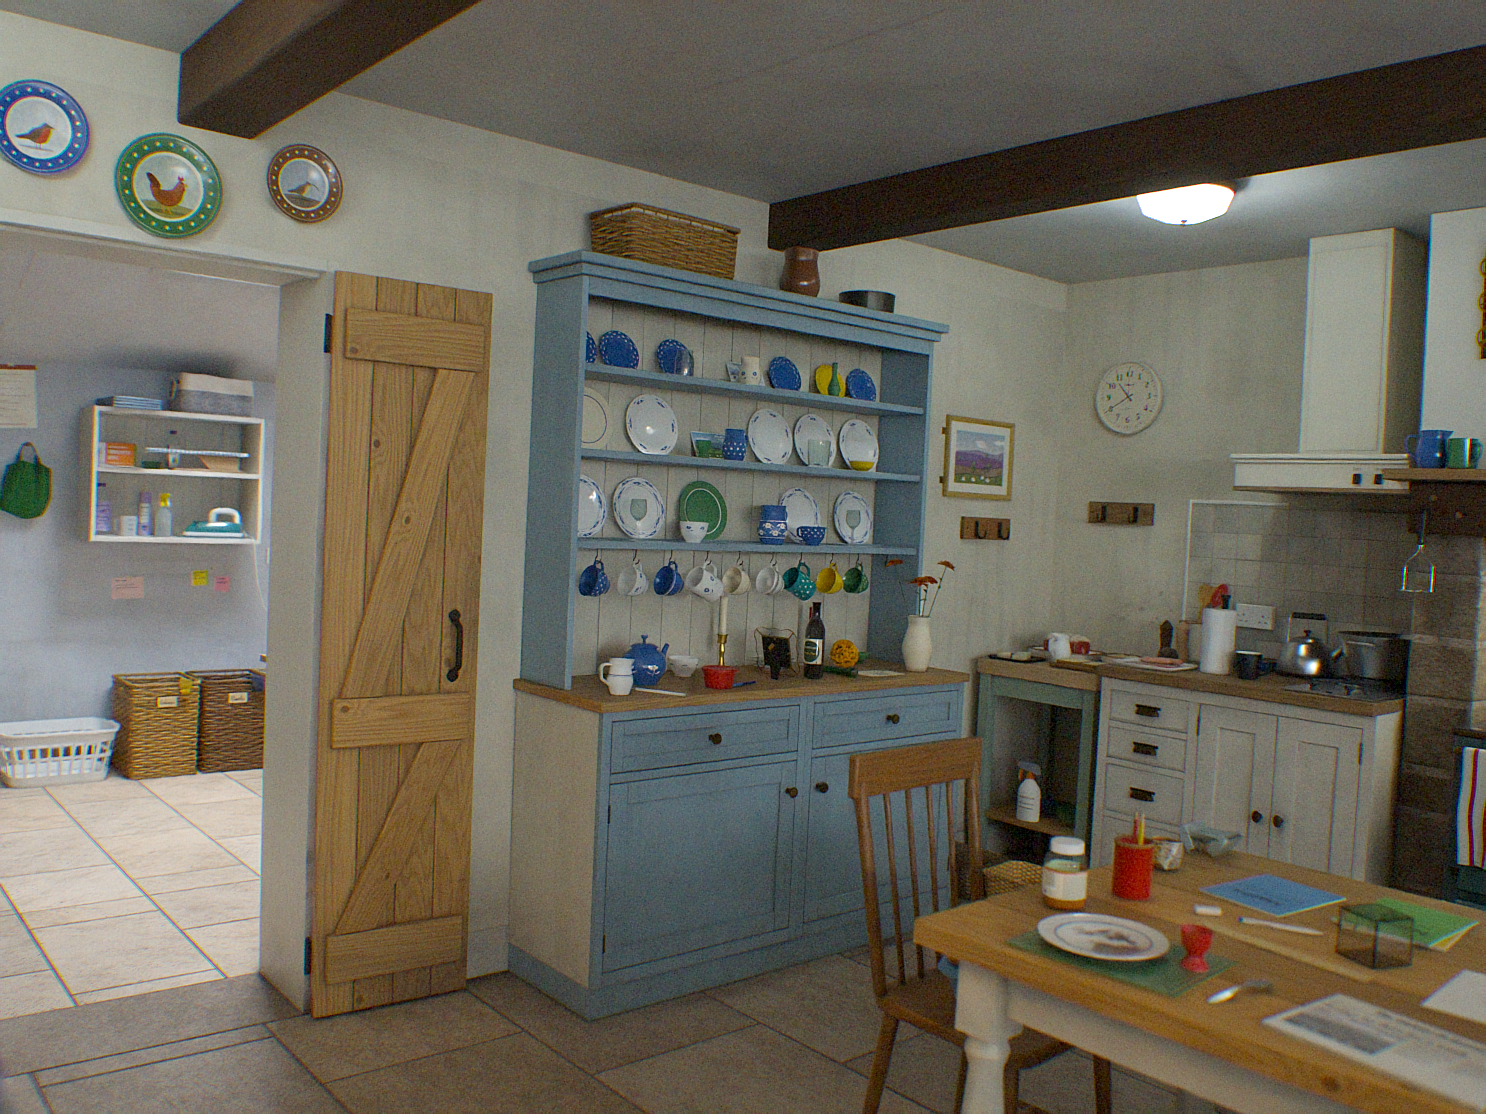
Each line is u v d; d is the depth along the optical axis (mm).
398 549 3250
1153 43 2579
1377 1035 1570
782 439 4195
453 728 3372
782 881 3729
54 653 5766
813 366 4299
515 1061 3035
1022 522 5160
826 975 3721
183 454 6100
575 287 3420
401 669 3300
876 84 2933
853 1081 3017
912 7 2470
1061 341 5275
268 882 3441
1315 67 2652
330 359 3150
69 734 5469
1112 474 5100
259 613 6405
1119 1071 3134
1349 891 2247
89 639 5867
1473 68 2470
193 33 2762
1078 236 4386
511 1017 3298
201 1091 2773
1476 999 1717
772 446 4161
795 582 3994
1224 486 4716
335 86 2602
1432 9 2307
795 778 3741
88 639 5864
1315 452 4165
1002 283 4987
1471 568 3666
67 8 2626
